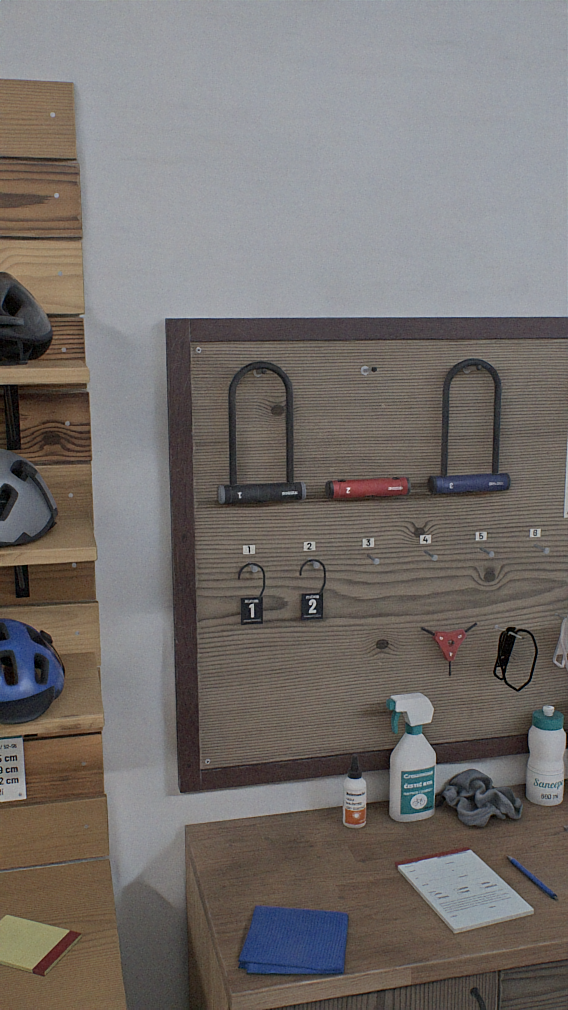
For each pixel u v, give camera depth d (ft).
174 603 5.865
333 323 5.766
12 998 4.826
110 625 5.890
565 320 6.106
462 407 6.080
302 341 5.769
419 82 5.726
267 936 5.055
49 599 5.710
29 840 5.950
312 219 5.727
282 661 6.111
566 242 6.121
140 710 6.032
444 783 6.629
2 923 5.386
